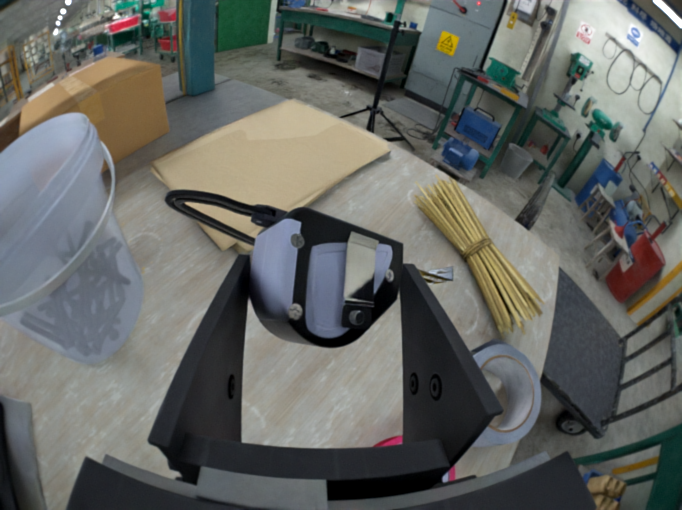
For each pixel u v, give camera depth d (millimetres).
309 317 89
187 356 54
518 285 308
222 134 465
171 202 93
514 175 2179
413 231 404
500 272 326
